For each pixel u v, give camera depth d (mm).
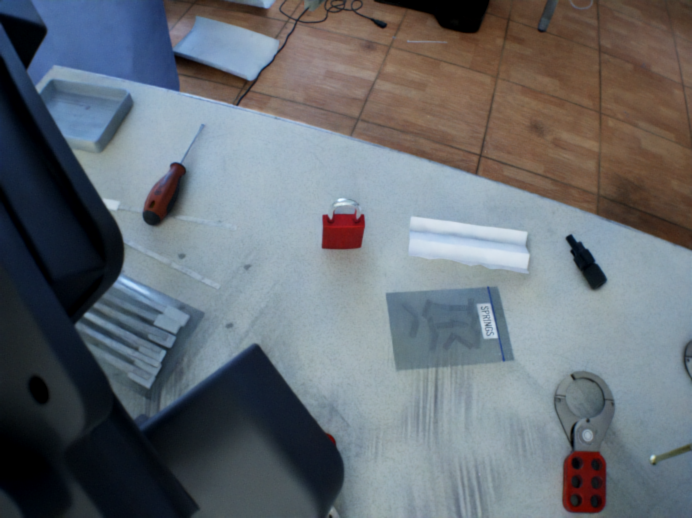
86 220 51
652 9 2231
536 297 505
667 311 507
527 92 1810
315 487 55
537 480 421
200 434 57
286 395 62
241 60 1786
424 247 518
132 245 500
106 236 52
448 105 1741
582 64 1928
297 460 56
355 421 438
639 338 490
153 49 1415
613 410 444
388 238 526
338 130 1651
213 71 1753
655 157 1717
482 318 482
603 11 2152
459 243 520
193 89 1706
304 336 471
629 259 535
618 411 453
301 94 1719
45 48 1208
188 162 556
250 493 57
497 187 567
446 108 1733
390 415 442
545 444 436
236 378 56
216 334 466
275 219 528
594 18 2110
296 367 457
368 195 549
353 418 439
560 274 520
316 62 1801
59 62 1253
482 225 541
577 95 1831
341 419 438
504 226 543
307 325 477
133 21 1278
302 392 447
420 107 1726
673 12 2252
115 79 614
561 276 519
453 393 455
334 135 586
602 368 473
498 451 432
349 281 500
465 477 420
